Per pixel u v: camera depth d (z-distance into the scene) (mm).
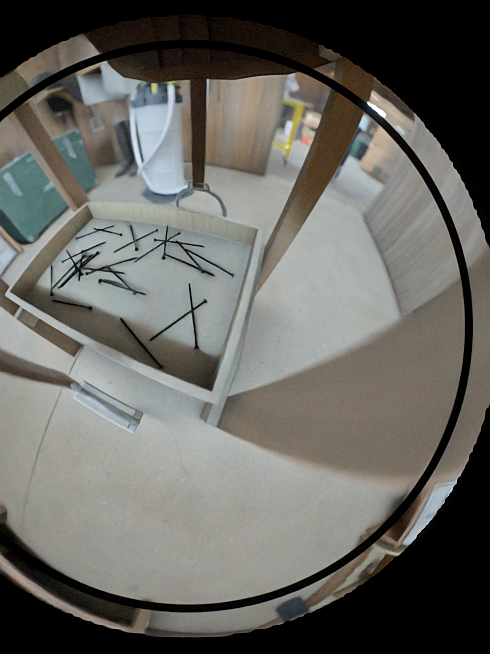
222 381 179
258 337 569
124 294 282
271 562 235
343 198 1085
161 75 89
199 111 144
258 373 521
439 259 279
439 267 287
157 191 861
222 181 1047
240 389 504
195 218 310
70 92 431
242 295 221
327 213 918
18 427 442
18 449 406
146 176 830
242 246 321
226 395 228
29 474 371
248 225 281
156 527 332
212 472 408
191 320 260
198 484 395
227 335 240
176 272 297
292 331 573
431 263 340
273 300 625
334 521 271
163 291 282
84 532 299
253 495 369
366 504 264
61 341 475
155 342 248
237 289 279
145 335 252
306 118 2254
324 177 132
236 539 303
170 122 490
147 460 426
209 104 696
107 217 380
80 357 557
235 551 280
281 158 1457
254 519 332
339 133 75
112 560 252
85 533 298
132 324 260
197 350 241
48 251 308
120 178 1163
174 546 299
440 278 288
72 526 304
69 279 289
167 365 234
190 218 314
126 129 872
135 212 341
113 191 1052
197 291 280
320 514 301
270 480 384
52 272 317
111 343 249
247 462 415
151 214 335
